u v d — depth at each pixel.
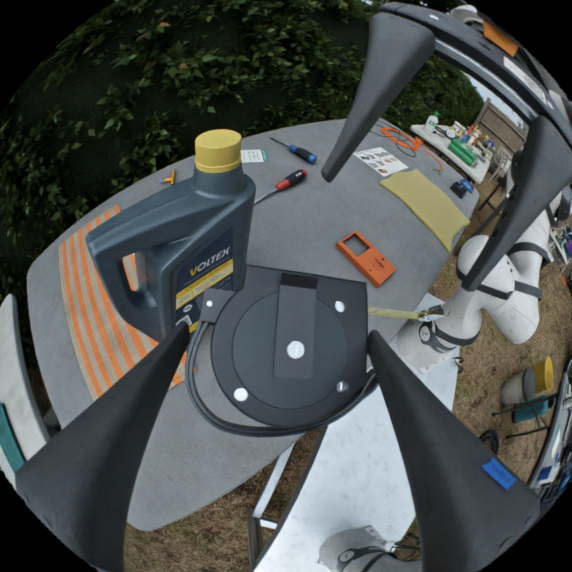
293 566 0.273
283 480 0.852
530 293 0.272
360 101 0.072
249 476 0.294
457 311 0.415
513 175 0.315
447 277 1.560
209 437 0.314
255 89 0.784
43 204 0.437
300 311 0.096
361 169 0.705
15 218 0.333
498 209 1.170
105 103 0.367
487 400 1.152
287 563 0.280
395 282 0.507
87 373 0.305
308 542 0.329
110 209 0.477
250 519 0.616
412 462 0.051
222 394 0.351
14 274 0.434
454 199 0.772
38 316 0.316
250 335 0.090
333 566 0.232
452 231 0.644
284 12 0.410
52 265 0.379
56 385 0.271
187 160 0.602
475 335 0.420
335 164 0.086
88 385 0.295
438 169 0.884
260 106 0.892
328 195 0.604
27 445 0.143
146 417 0.060
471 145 1.552
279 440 0.330
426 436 0.050
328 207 0.580
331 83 0.985
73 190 0.542
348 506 0.395
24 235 0.419
